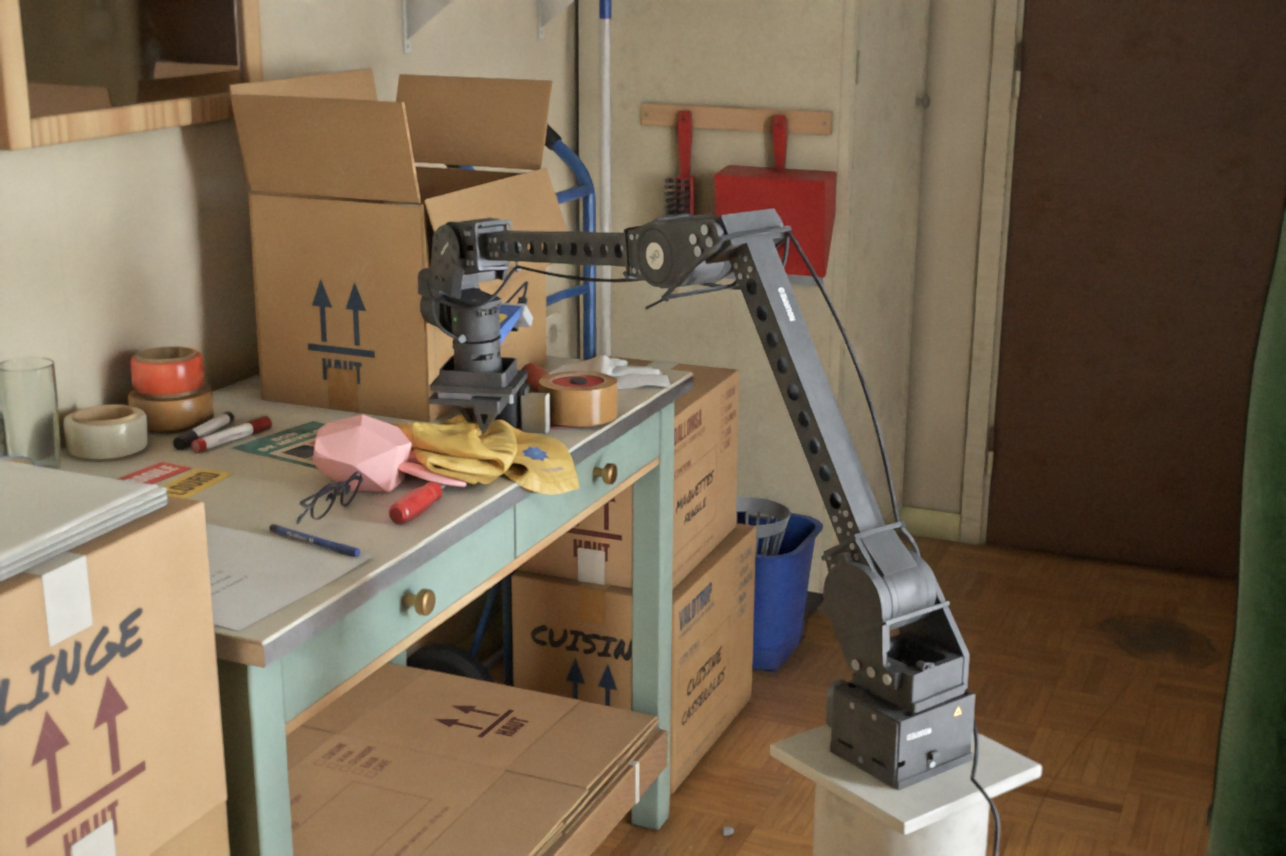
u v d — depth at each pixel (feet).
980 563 12.317
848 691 4.784
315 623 5.113
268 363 7.373
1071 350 12.028
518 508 6.570
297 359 7.302
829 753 4.866
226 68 7.420
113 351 7.007
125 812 4.557
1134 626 11.184
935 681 4.686
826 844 4.826
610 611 8.742
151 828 4.671
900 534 12.917
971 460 12.526
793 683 10.293
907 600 4.704
